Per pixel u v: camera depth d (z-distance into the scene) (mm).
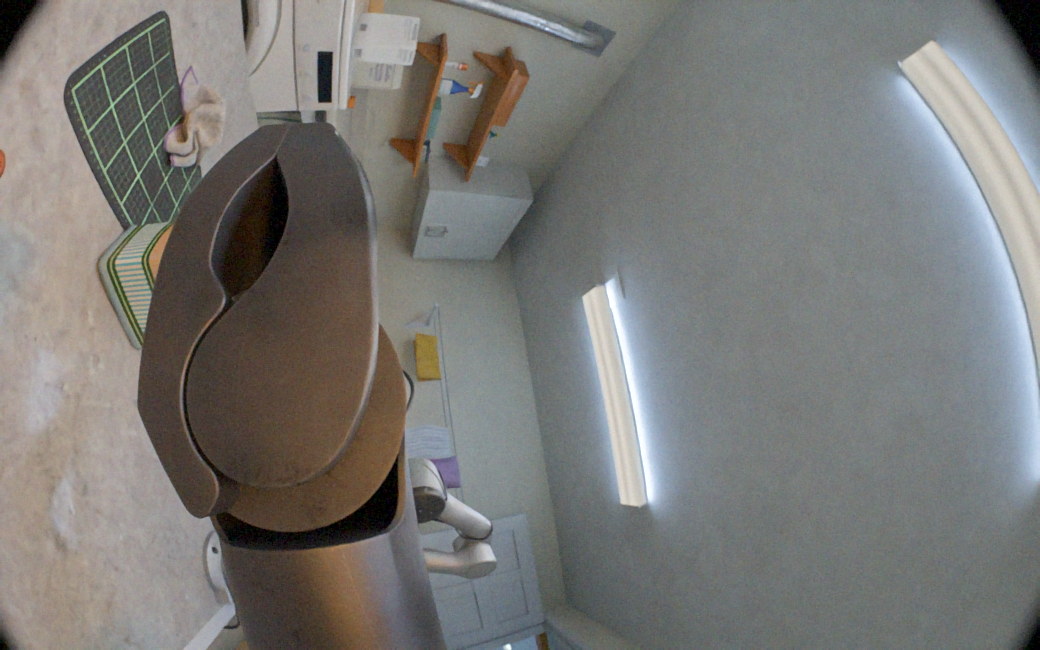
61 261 111
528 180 2211
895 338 590
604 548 1945
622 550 1782
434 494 395
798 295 896
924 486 462
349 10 482
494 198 2088
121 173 172
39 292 87
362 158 1824
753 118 915
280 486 56
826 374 814
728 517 1152
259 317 63
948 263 406
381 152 1843
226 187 68
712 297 1240
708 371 1279
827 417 806
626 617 1700
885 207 563
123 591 127
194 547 292
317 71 613
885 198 556
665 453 1508
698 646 1167
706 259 1247
